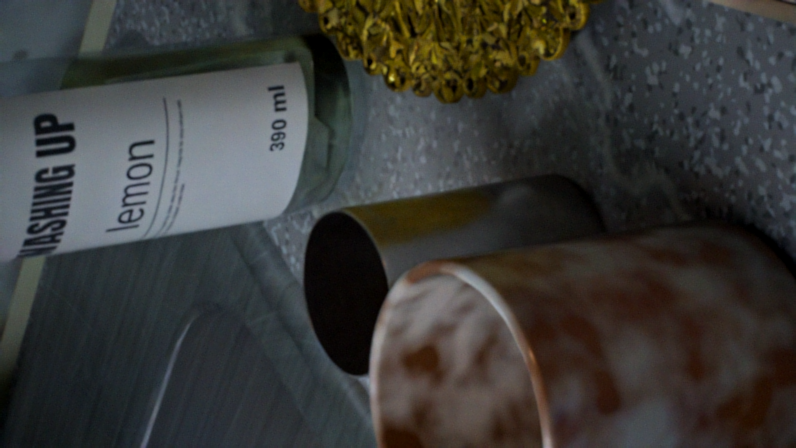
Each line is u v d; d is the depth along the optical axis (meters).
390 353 0.592
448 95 0.694
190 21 0.847
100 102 0.695
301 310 0.802
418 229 0.624
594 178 0.656
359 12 0.730
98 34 0.908
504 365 0.615
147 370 0.913
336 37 0.744
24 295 1.004
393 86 0.720
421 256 0.619
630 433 0.545
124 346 0.928
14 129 0.679
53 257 0.971
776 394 0.573
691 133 0.618
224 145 0.722
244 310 0.838
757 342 0.570
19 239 0.698
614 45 0.640
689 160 0.620
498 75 0.671
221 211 0.740
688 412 0.555
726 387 0.563
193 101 0.713
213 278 0.856
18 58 0.901
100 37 0.909
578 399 0.536
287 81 0.732
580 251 0.569
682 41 0.616
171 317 0.889
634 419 0.545
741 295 0.574
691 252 0.579
